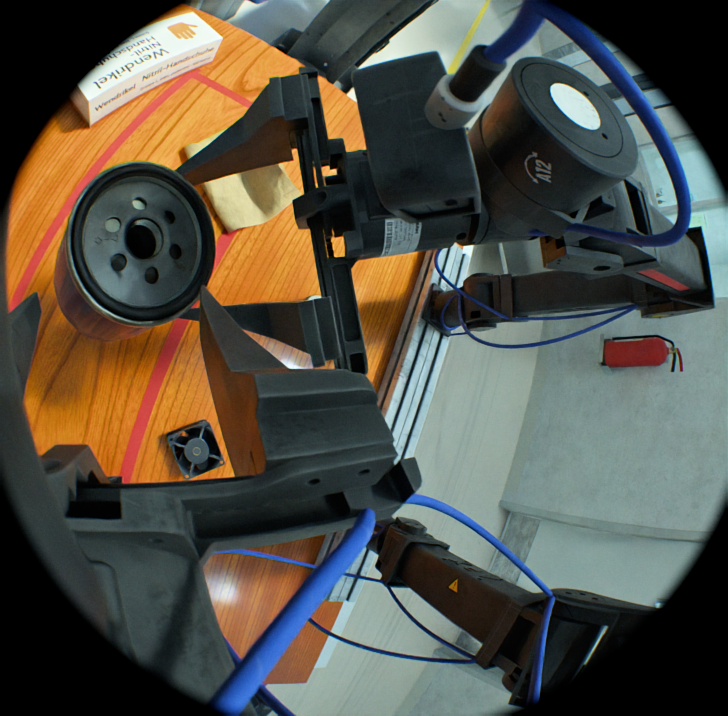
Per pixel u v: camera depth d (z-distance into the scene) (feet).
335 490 0.258
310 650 1.497
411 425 1.853
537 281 1.376
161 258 0.436
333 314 0.543
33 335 0.283
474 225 0.529
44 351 0.934
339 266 0.561
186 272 0.482
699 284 0.716
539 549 5.661
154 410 1.222
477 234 0.533
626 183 0.527
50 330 0.954
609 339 5.700
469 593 0.788
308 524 0.244
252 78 1.469
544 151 0.311
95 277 0.351
